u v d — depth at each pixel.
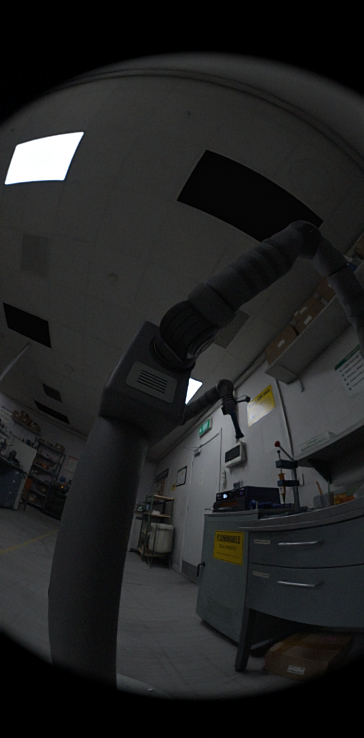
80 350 2.322
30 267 1.373
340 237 1.067
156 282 1.629
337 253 0.288
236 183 0.919
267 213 1.076
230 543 0.754
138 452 0.371
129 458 0.344
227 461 1.915
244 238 1.274
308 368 1.399
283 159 0.676
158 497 2.831
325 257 0.301
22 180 0.524
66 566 0.144
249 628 0.221
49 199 0.853
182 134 0.582
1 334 2.102
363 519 0.241
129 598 0.662
